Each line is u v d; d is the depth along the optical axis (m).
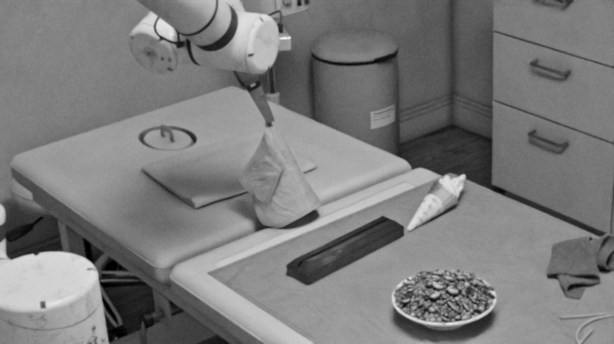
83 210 2.448
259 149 2.268
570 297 1.998
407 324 1.957
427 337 1.917
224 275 2.142
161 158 2.643
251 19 1.916
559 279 2.046
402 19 4.269
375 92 3.811
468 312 1.897
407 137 4.449
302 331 1.956
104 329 1.598
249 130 2.763
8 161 3.449
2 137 3.412
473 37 4.364
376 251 2.192
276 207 2.280
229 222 2.337
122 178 2.556
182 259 2.245
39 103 3.455
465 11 4.355
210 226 2.325
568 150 3.513
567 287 2.003
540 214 2.289
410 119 4.429
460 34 4.416
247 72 1.950
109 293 3.538
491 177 4.130
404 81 4.373
